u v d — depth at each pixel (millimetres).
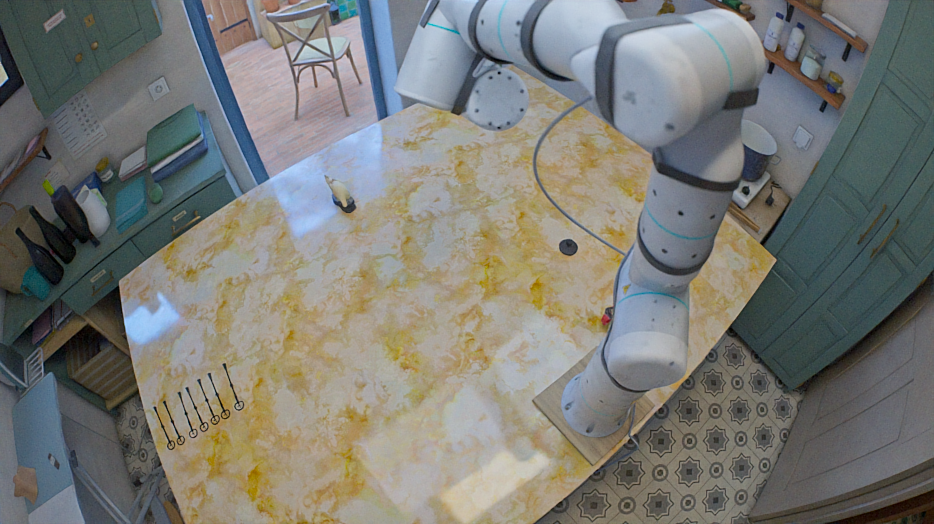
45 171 1105
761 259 1140
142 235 1238
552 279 1120
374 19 2009
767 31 1186
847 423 1079
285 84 3272
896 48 606
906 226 830
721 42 295
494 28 445
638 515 1441
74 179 1255
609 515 1454
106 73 1113
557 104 1564
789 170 1534
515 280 1121
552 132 1463
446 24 553
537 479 832
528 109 1544
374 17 1996
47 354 1125
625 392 669
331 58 2596
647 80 293
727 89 307
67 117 1073
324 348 1016
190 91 1468
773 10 1180
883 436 781
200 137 1344
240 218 1272
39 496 608
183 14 1210
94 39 840
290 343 1023
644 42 282
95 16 791
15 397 844
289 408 924
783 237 1352
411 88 591
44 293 1001
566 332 1033
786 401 1650
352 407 931
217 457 838
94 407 1471
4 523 425
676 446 1599
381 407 932
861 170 927
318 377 972
